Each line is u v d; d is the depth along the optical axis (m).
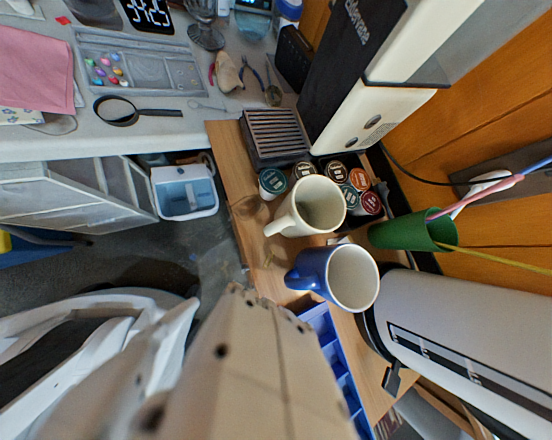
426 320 0.169
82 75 0.258
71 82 0.254
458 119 0.228
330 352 0.221
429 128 0.258
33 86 0.237
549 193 0.185
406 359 0.192
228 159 0.247
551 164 0.158
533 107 0.179
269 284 0.221
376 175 0.336
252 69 0.377
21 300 0.682
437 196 0.273
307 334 0.089
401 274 0.227
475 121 0.215
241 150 0.257
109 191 0.664
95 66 0.273
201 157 1.039
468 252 0.188
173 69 0.316
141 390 0.059
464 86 0.216
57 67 0.253
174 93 0.301
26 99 0.231
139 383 0.058
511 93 0.188
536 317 0.123
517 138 0.192
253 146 0.218
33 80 0.239
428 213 0.230
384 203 0.305
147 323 0.504
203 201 0.955
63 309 0.484
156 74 0.302
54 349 0.368
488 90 0.201
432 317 0.166
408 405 0.601
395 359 0.209
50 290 0.711
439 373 0.161
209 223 0.967
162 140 0.287
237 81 0.330
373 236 0.278
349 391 0.215
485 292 0.153
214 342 0.053
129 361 0.060
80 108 0.256
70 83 0.253
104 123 0.261
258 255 0.225
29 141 0.229
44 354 0.355
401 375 0.248
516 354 0.120
